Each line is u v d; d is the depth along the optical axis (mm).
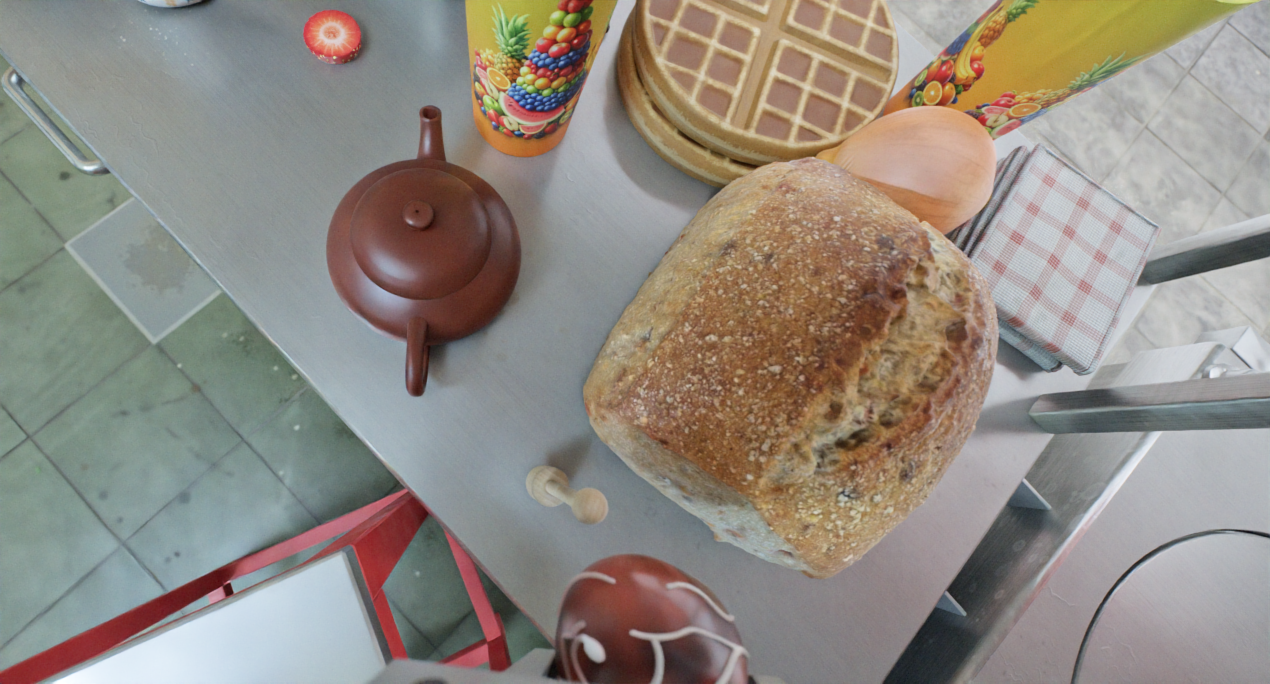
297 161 273
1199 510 288
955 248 205
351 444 957
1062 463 319
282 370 971
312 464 943
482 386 259
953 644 272
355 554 217
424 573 926
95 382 932
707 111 261
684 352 193
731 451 186
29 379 921
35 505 883
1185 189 1293
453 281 221
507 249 238
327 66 286
